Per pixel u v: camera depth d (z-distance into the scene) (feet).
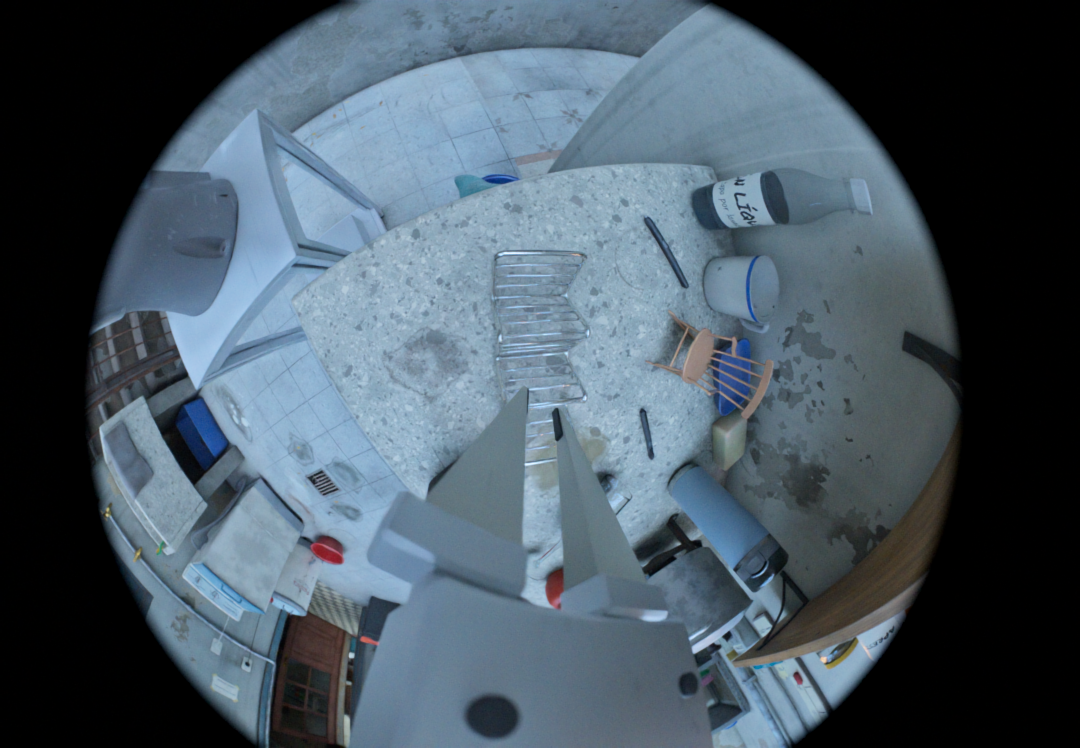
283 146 0.544
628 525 1.426
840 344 0.468
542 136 2.401
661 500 1.396
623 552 0.222
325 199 2.160
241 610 1.749
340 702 3.663
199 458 2.447
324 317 0.653
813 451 0.723
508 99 2.007
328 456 3.743
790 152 0.253
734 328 0.989
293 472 3.700
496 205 0.635
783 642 0.410
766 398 1.010
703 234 0.769
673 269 0.811
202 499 1.767
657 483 1.305
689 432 1.193
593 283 0.793
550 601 1.318
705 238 0.778
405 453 0.913
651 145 0.851
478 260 0.699
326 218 2.298
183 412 2.069
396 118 1.839
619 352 0.917
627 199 0.680
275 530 3.258
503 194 0.622
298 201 2.012
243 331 0.805
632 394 1.008
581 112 2.230
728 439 1.119
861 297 0.297
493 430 0.277
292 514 3.939
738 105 0.271
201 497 1.759
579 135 1.270
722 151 0.531
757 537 0.720
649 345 0.931
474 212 0.633
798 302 0.621
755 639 1.053
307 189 1.976
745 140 0.390
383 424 0.848
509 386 0.887
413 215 2.634
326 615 6.554
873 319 0.270
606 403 0.998
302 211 2.113
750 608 1.284
